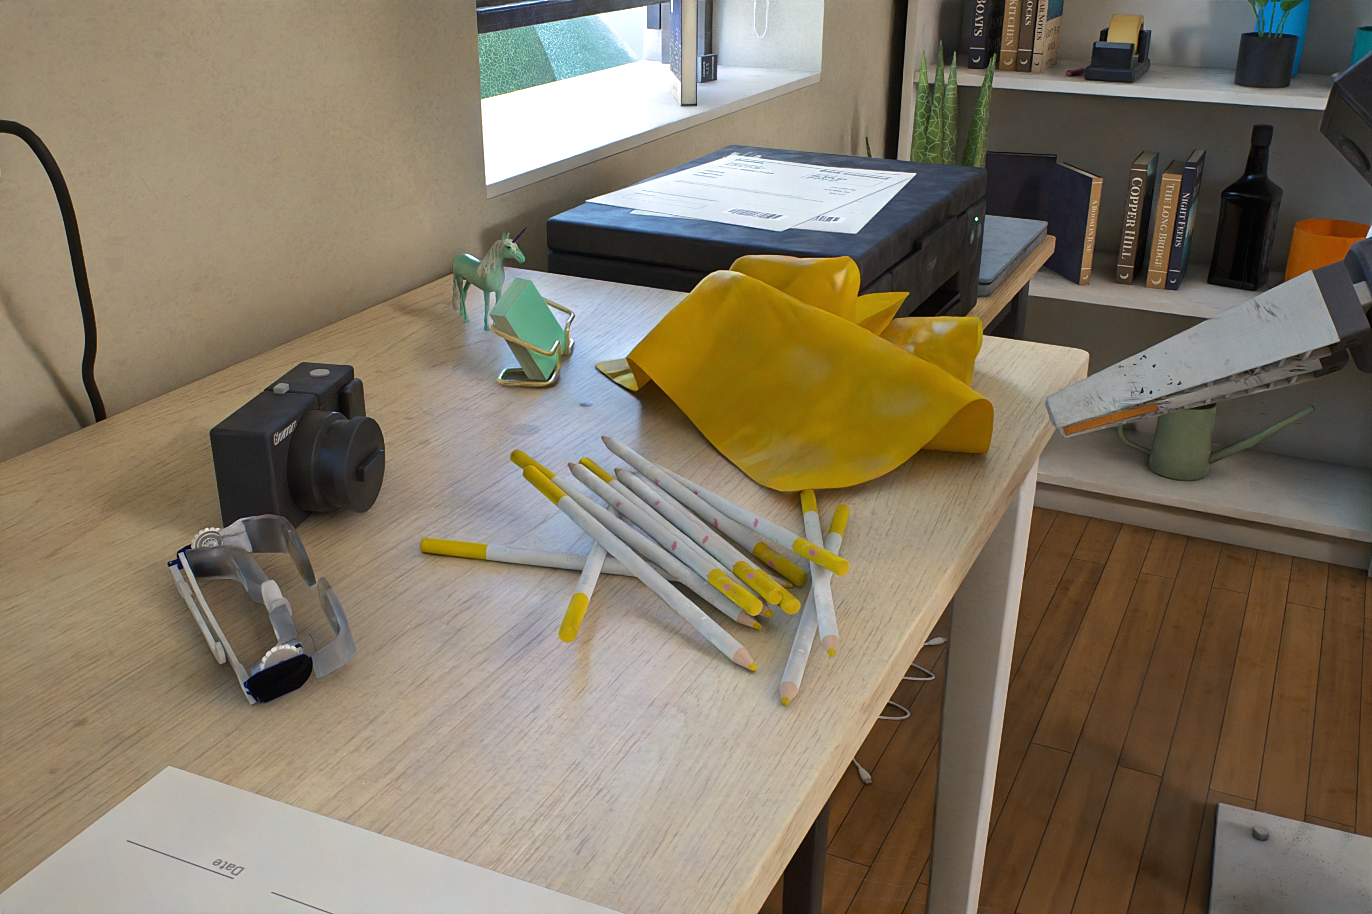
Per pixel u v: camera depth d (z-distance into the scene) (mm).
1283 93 2058
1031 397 928
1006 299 1605
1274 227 2286
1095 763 1767
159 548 716
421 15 1138
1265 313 558
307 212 1055
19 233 826
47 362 861
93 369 853
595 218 1231
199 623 625
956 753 1123
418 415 893
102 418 884
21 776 535
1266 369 582
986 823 1166
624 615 653
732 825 509
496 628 641
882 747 1797
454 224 1236
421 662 613
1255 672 1970
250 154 989
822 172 1421
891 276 1194
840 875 1567
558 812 516
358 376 961
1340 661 1999
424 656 618
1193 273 2393
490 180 1291
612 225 1208
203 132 944
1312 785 1726
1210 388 628
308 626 642
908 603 665
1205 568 2266
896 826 1648
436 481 796
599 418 889
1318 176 2322
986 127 2036
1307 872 1556
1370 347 586
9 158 810
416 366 981
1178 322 2515
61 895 472
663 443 851
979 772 1120
